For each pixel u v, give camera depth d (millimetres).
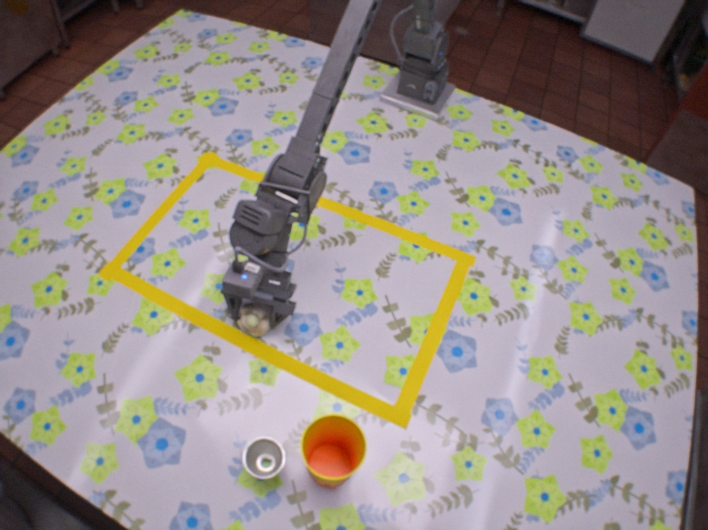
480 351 777
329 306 801
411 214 929
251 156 984
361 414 703
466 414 715
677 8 2522
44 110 2244
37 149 959
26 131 992
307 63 1193
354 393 720
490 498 645
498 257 888
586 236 939
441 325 798
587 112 2579
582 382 757
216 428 671
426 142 1052
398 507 631
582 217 968
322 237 880
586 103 2634
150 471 626
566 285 866
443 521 623
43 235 832
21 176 912
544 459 681
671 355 797
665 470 675
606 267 899
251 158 981
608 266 900
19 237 824
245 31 1269
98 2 2949
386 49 2391
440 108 1099
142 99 1072
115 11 2799
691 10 2969
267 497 624
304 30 2793
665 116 2683
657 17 2632
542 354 782
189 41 1227
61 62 2503
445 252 884
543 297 846
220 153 983
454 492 647
